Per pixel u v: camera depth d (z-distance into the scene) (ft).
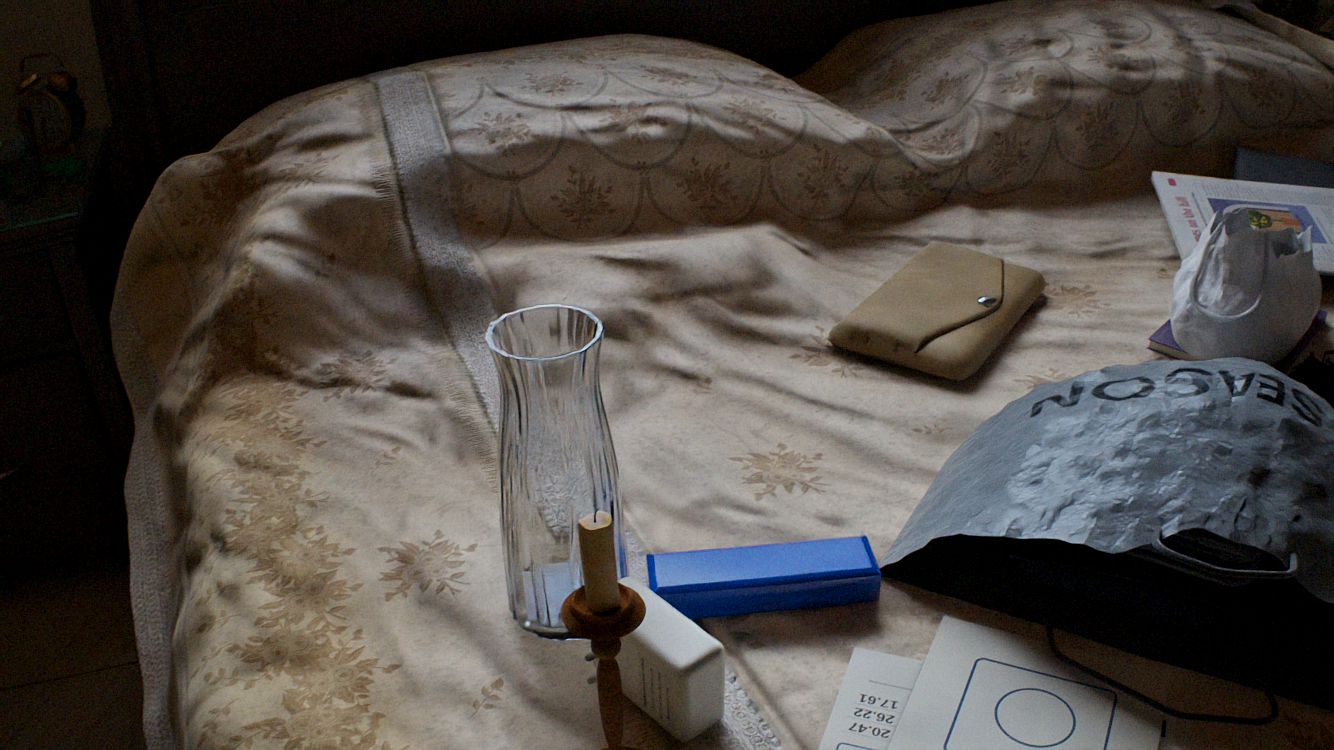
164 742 2.524
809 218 3.987
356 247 3.449
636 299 3.351
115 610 4.749
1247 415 2.147
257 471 2.801
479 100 3.830
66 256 4.080
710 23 5.348
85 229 4.341
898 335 3.184
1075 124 4.310
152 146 4.631
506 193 3.631
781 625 2.307
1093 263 3.806
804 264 3.656
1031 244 3.950
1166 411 2.229
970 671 2.145
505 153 3.646
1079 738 1.971
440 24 4.913
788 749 2.013
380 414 3.045
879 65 5.060
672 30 5.298
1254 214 3.836
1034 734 1.989
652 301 3.370
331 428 3.007
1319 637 2.150
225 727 2.069
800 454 2.852
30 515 4.494
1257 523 1.972
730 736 2.047
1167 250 3.892
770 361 3.268
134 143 4.597
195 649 2.343
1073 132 4.325
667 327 3.322
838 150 3.981
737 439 2.922
